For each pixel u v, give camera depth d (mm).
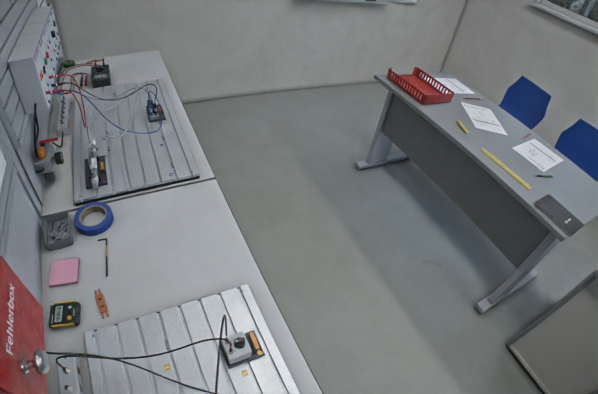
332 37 3108
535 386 1485
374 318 1698
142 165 1110
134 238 923
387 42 3422
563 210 1345
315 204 2231
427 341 1632
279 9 2697
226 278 877
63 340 688
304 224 2096
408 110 2082
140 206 1009
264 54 2936
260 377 690
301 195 2274
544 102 2283
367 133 2933
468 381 1491
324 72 3357
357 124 3018
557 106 2894
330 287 1801
